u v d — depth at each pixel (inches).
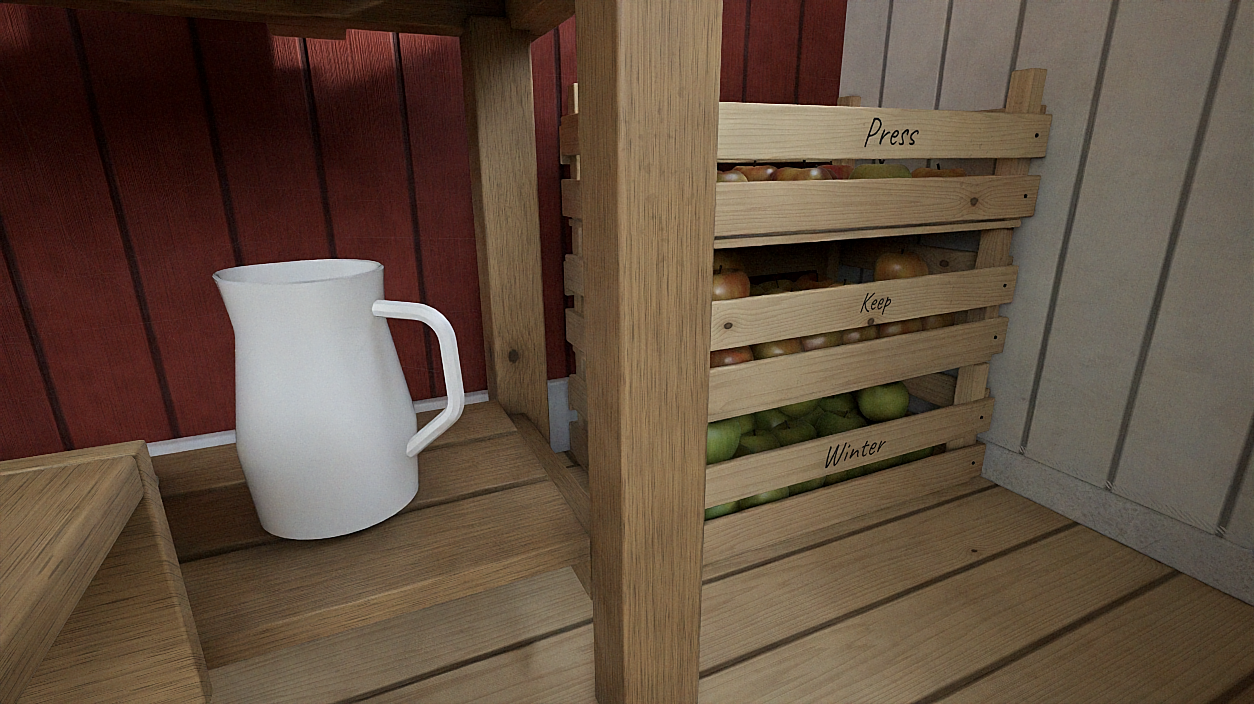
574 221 28.74
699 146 12.29
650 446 13.79
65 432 24.85
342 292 15.08
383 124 26.71
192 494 19.16
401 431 16.93
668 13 11.28
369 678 19.11
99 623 10.01
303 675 19.26
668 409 13.73
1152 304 23.40
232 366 26.76
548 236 31.23
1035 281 27.32
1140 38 22.66
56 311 23.69
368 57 25.79
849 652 19.91
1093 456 26.05
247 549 16.07
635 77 11.35
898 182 22.54
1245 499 21.62
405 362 29.89
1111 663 19.35
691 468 14.48
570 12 20.28
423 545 16.15
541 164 30.09
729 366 21.59
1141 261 23.54
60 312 23.75
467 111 24.19
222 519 17.47
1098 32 23.86
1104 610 21.64
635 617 15.01
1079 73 24.65
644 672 15.66
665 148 11.99
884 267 27.92
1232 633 20.52
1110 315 24.76
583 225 13.89
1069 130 25.25
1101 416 25.56
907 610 21.76
